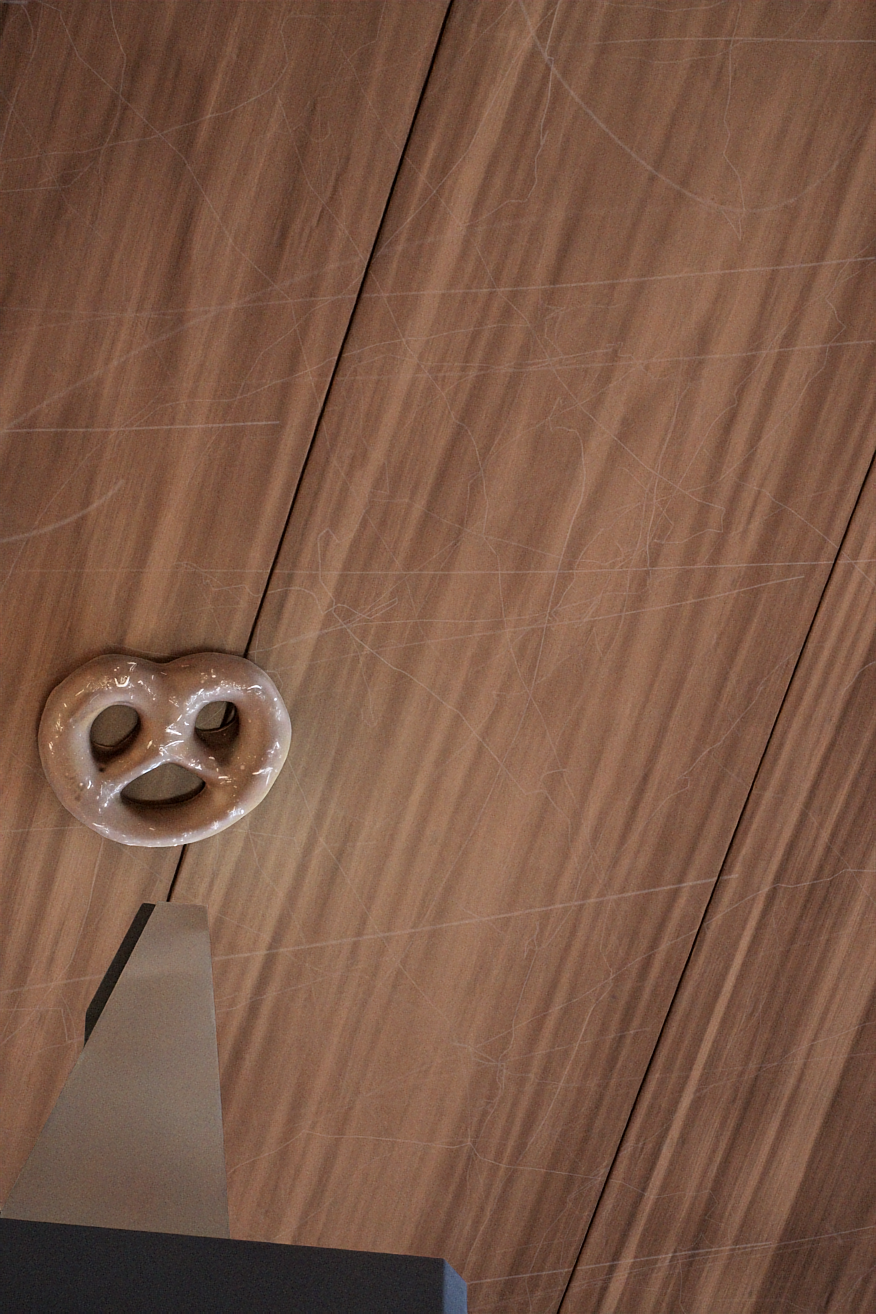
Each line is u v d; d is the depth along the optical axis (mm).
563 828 324
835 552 326
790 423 316
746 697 328
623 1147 346
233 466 288
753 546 321
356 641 302
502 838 321
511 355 297
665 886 334
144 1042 164
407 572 302
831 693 334
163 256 276
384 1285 92
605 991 336
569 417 303
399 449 296
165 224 275
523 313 296
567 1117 340
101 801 289
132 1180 139
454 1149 335
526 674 314
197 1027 169
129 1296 89
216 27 270
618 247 298
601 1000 336
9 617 283
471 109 285
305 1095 322
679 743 327
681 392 309
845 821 342
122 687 284
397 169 284
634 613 317
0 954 298
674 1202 353
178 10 267
